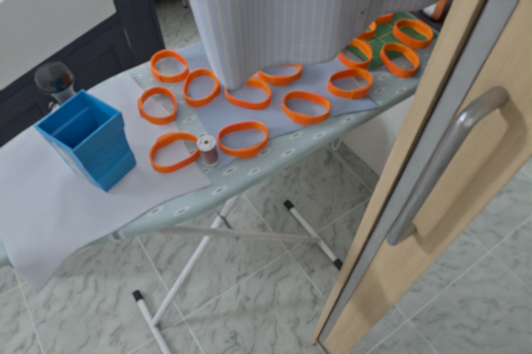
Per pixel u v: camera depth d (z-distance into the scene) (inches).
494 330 17.00
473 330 18.38
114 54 50.15
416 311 22.30
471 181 14.08
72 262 56.06
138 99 24.51
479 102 10.91
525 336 15.47
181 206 21.23
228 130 23.86
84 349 49.35
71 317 51.63
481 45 11.09
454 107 13.02
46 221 20.63
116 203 21.32
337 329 37.81
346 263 26.89
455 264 17.13
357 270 26.58
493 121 12.08
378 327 28.42
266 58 18.07
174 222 21.20
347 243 57.78
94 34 45.73
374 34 29.41
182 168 22.63
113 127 19.58
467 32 11.22
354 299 29.96
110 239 20.69
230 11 13.76
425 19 31.64
